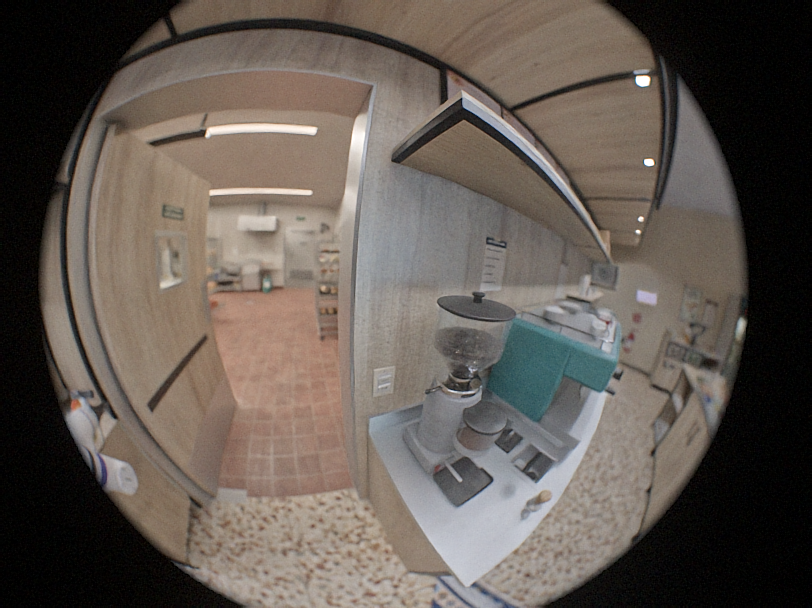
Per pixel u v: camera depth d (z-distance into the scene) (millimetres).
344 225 581
